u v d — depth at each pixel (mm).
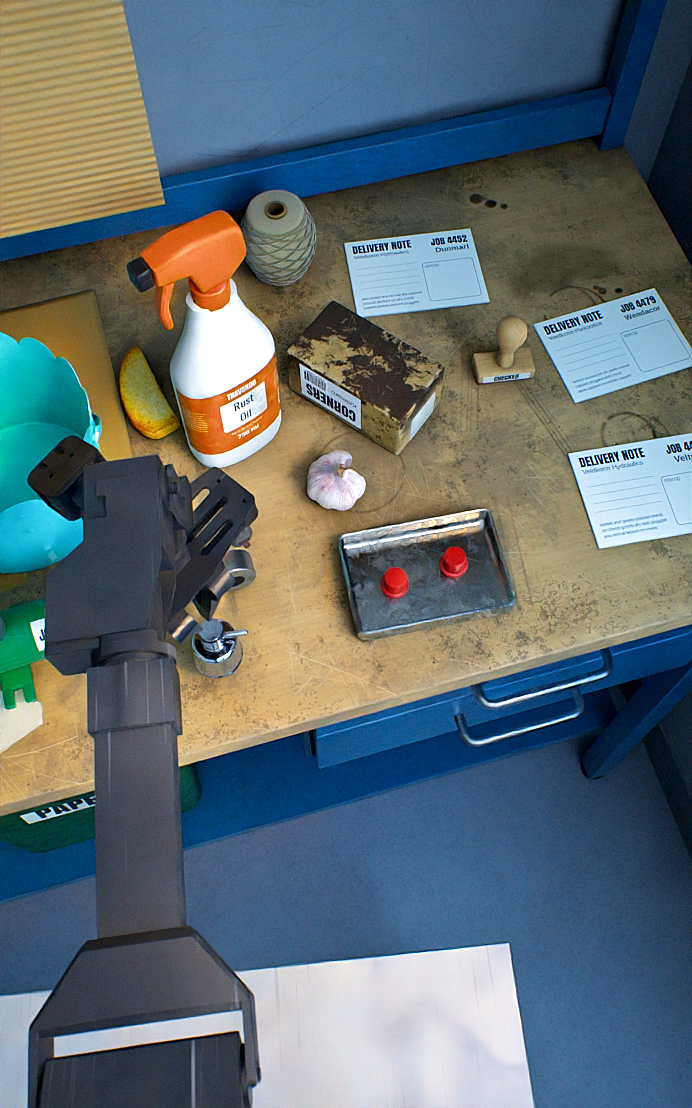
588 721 1540
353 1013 783
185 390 822
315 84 992
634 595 871
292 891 1600
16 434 948
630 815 1652
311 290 1031
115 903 445
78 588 504
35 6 610
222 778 1503
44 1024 420
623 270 1041
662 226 1069
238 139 1025
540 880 1605
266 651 849
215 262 728
